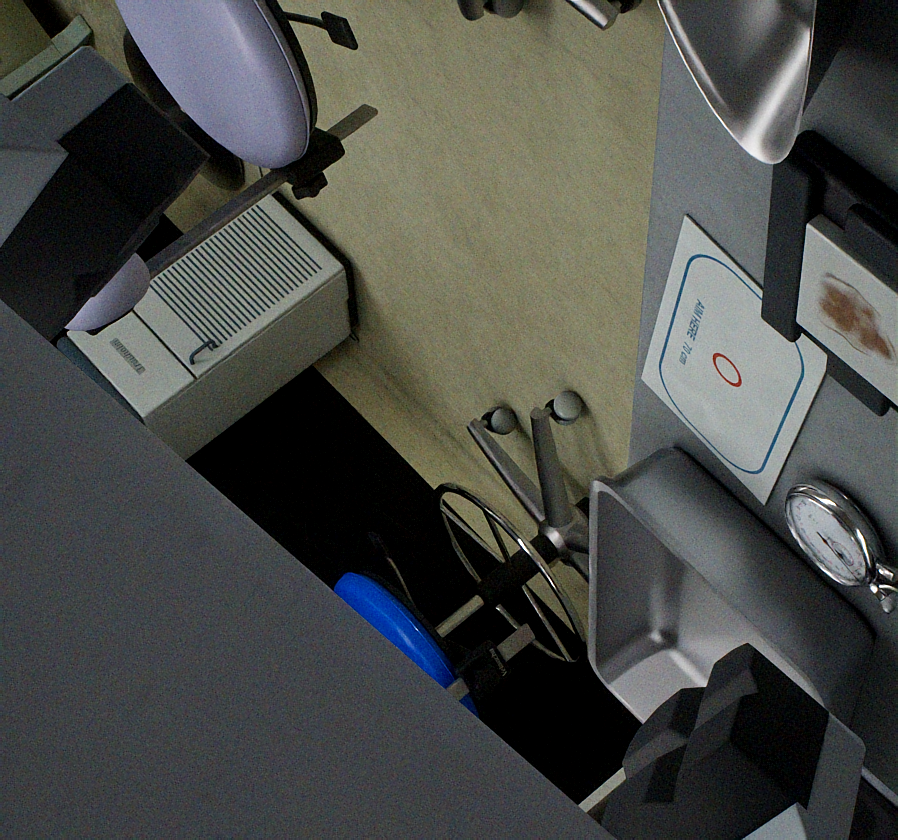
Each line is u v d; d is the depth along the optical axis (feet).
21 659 0.388
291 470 13.986
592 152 9.477
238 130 7.945
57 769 0.379
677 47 2.226
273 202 13.480
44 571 0.405
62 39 14.840
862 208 2.266
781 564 3.094
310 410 14.174
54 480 0.420
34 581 0.401
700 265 2.766
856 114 2.240
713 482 3.178
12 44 14.767
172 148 0.571
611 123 9.140
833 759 0.596
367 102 11.340
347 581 11.711
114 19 14.140
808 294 2.446
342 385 14.229
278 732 0.418
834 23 2.060
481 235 11.215
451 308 12.325
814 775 0.586
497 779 0.451
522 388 12.196
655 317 3.001
